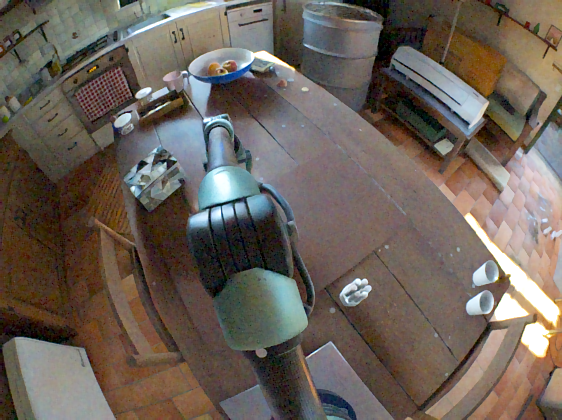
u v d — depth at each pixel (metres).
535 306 0.977
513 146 1.508
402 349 0.439
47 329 0.785
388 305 0.500
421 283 0.521
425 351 0.427
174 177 0.652
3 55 0.724
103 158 1.833
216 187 0.181
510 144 1.543
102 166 1.780
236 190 0.177
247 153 0.545
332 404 0.345
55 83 1.102
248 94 0.925
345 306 0.507
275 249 0.144
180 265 0.561
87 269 1.284
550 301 0.950
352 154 0.742
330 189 0.670
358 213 0.629
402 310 0.490
